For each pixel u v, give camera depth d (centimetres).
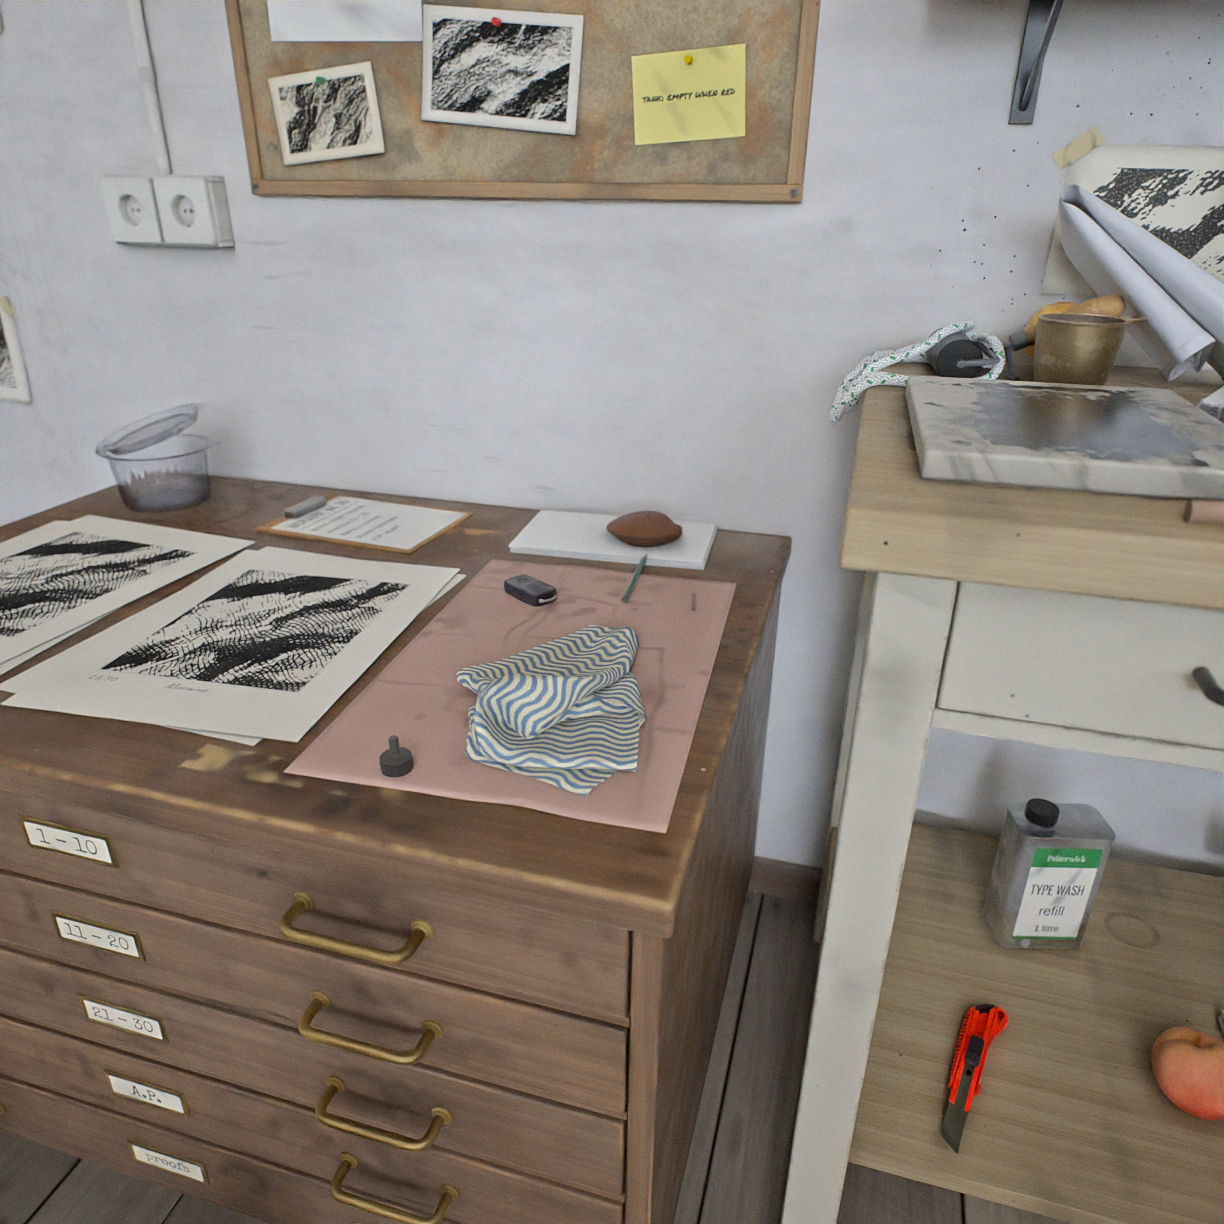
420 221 118.3
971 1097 87.5
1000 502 54.6
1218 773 118.3
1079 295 100.7
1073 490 57.0
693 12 98.8
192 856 69.9
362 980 70.2
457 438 129.7
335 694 79.4
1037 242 99.7
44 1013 86.0
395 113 112.2
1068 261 99.3
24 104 127.5
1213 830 121.7
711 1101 112.2
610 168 107.8
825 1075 77.5
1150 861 126.2
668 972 64.1
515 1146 73.4
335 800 66.1
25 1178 102.5
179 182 121.3
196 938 74.1
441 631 91.5
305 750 71.8
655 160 106.0
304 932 64.8
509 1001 66.7
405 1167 79.3
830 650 126.8
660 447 121.7
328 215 121.5
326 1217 86.7
